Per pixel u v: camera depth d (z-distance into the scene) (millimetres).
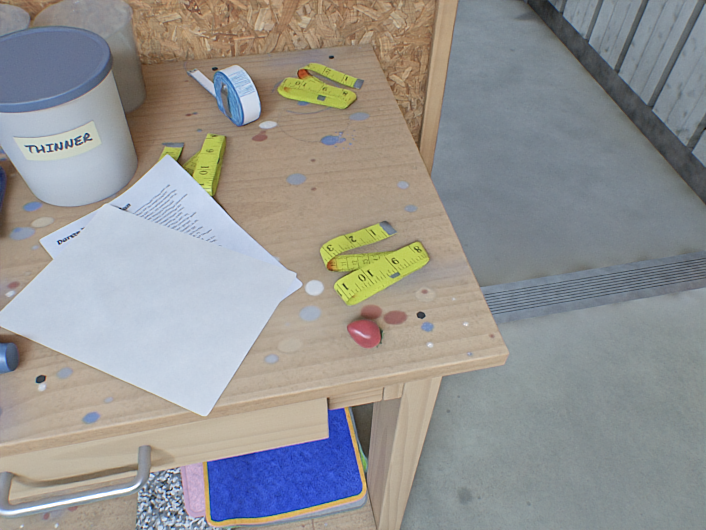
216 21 695
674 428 1244
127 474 500
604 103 2057
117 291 478
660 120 1847
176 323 457
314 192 563
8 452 400
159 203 543
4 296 475
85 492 438
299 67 714
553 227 1643
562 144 1898
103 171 531
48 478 474
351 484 955
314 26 726
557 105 2046
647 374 1331
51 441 400
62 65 484
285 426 492
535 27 2424
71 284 483
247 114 606
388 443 661
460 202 1708
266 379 427
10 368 417
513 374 1327
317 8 709
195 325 456
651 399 1289
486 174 1794
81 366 433
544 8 2438
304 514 928
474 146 1886
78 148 498
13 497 488
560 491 1153
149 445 466
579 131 1946
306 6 704
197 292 478
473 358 441
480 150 1872
